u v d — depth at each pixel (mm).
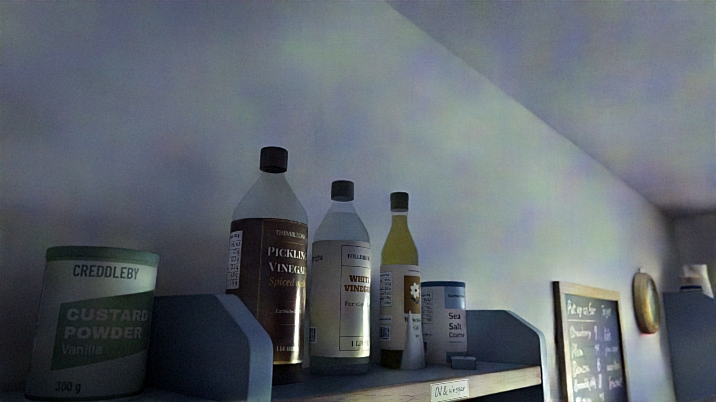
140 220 567
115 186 551
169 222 593
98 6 567
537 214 1444
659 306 2219
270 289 509
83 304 395
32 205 488
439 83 1129
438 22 1078
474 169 1194
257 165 705
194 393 435
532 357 806
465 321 830
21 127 491
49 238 495
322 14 860
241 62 711
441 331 807
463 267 1087
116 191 551
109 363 395
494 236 1219
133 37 594
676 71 1271
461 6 1022
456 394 603
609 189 2064
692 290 2496
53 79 520
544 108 1502
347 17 911
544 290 1400
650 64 1238
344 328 617
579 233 1697
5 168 476
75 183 521
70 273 399
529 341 814
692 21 1060
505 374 703
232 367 404
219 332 426
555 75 1301
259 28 746
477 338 878
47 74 516
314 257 658
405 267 739
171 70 625
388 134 952
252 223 526
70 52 537
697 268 2682
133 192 566
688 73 1280
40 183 496
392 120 969
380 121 939
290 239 531
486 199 1217
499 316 858
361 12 946
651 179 2221
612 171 2112
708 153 1874
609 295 1781
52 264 407
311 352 628
